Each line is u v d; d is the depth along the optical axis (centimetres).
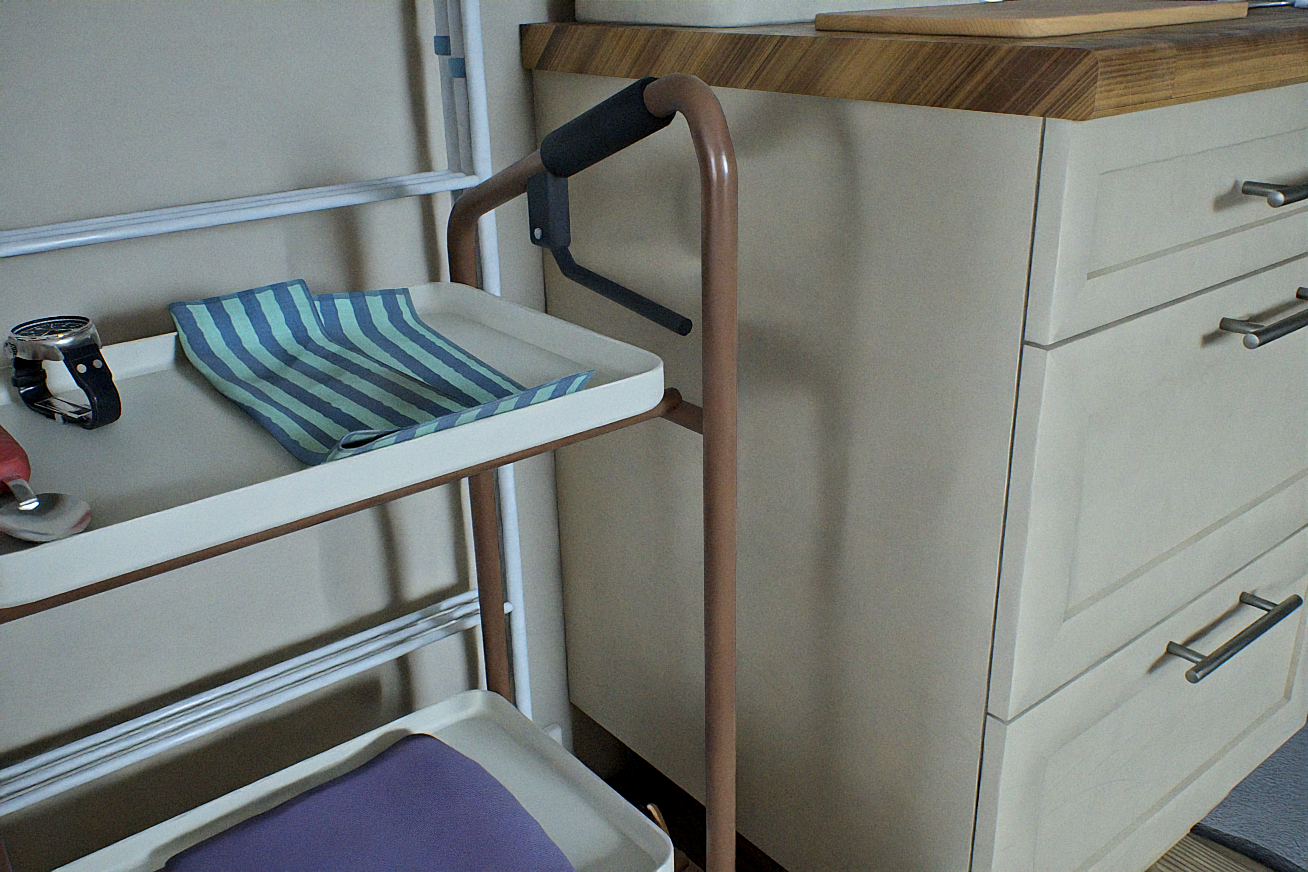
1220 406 94.4
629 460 114.6
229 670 108.4
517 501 124.6
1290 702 124.3
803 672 101.6
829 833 104.5
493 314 87.6
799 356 92.0
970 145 74.7
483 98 97.1
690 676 115.8
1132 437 86.2
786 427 95.3
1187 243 83.2
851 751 99.2
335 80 99.4
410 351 81.7
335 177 101.8
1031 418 76.5
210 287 97.6
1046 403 75.8
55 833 102.2
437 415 69.5
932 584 86.9
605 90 102.9
